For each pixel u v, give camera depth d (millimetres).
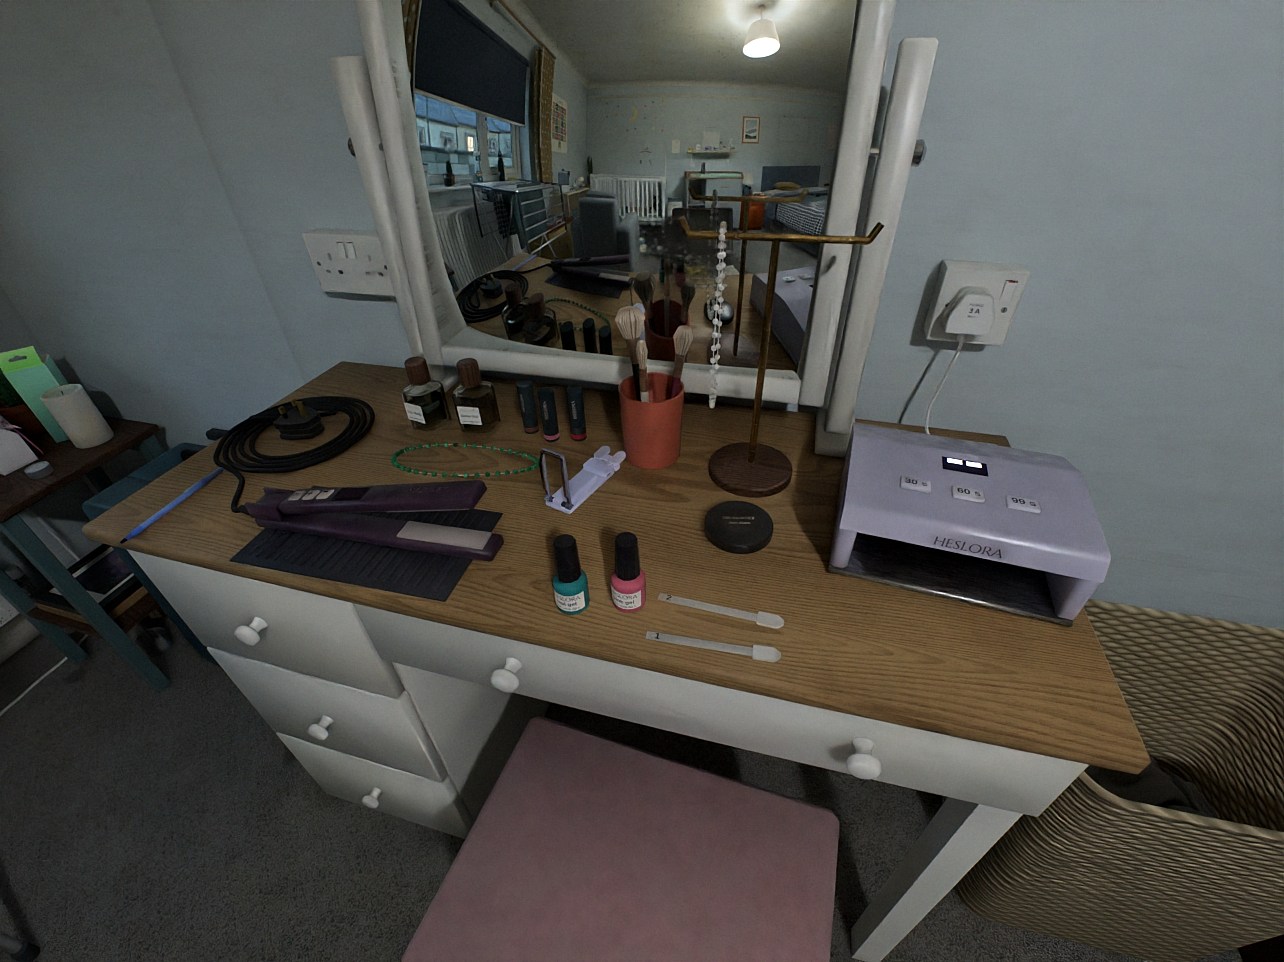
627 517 610
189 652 1377
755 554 561
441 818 936
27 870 986
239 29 693
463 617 506
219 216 869
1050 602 492
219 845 1025
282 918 933
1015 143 564
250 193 830
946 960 874
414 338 795
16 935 907
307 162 778
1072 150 555
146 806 1080
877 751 490
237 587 625
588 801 654
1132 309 624
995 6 508
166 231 914
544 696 586
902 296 682
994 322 640
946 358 712
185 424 1215
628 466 686
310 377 1028
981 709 422
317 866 997
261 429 765
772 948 539
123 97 789
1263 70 483
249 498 648
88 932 913
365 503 536
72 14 734
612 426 762
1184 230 568
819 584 527
